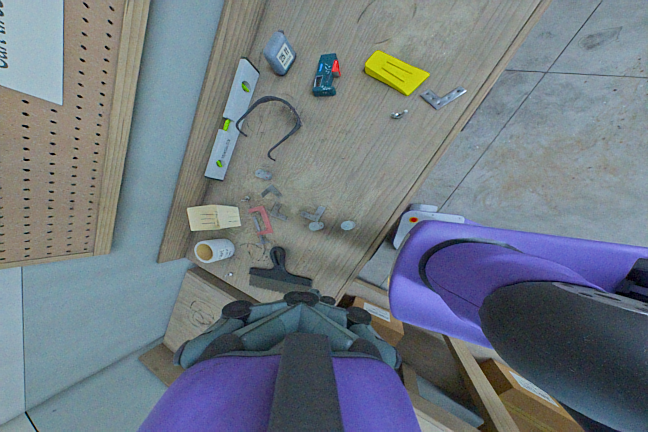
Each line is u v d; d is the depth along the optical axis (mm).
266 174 497
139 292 653
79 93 309
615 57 809
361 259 460
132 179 455
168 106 434
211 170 539
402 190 404
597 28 817
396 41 374
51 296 452
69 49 281
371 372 60
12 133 280
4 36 238
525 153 953
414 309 330
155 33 356
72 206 377
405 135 389
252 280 592
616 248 233
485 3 319
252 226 572
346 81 418
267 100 457
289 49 421
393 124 394
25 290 407
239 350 68
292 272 538
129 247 539
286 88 474
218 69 459
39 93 279
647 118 798
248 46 486
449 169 1081
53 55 272
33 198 331
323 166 463
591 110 853
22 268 385
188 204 599
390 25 374
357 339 80
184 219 618
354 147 430
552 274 158
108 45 307
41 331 475
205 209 593
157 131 443
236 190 577
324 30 422
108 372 705
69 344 552
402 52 372
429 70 360
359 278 1367
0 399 484
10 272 374
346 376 56
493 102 974
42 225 358
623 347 95
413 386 995
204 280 691
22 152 296
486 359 981
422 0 350
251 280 594
